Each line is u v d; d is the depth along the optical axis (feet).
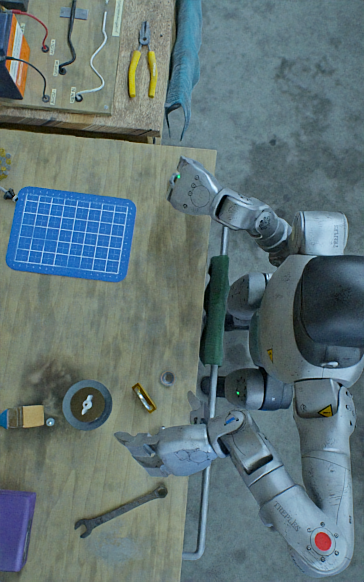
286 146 6.668
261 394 3.813
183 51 3.773
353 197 6.552
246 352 6.182
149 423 3.224
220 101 6.771
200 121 6.718
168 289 3.380
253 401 3.838
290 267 2.660
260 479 2.309
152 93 3.517
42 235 3.429
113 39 3.577
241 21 6.978
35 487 3.152
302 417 2.531
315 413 2.498
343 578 5.756
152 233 3.448
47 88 3.506
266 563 5.771
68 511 3.129
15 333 3.317
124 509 3.113
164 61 3.603
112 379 3.270
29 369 3.275
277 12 7.007
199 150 3.559
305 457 2.410
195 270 3.405
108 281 3.384
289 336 2.567
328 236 2.634
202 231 3.455
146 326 3.334
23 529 2.981
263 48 6.911
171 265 3.410
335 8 7.024
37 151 3.543
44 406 3.237
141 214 3.472
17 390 3.253
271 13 7.003
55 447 3.194
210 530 5.824
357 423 6.050
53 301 3.357
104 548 3.095
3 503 2.998
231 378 4.164
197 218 3.471
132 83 3.526
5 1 3.518
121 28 3.605
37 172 3.516
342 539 2.185
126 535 3.109
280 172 6.604
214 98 6.778
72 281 3.383
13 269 3.385
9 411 3.199
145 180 3.516
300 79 6.837
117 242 3.426
